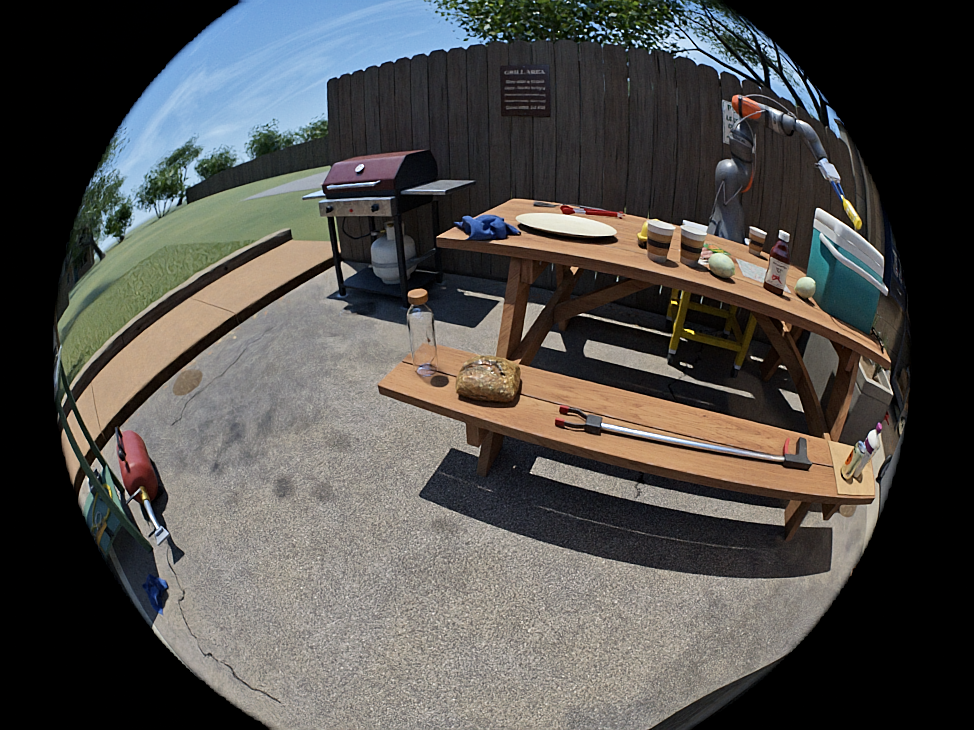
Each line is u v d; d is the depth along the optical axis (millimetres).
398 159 1907
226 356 1974
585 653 721
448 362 1145
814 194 1259
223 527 1010
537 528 1113
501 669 702
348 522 1121
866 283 603
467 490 1252
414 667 700
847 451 653
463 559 1024
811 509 914
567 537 1075
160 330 2151
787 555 792
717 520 1031
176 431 1395
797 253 1547
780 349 1114
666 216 1912
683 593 826
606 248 1067
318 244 3457
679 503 1128
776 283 837
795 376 1120
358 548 1038
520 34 2406
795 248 1540
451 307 2370
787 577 709
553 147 1982
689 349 1940
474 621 842
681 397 1605
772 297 834
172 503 1030
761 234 1108
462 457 1380
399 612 857
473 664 718
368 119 2322
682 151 1637
